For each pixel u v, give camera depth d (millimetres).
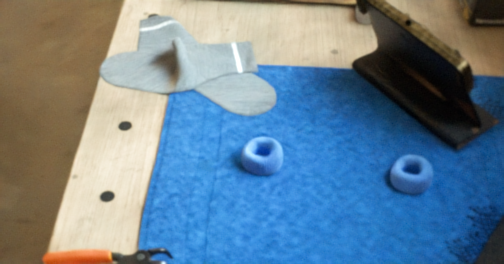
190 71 1006
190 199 865
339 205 858
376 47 1076
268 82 1013
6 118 2275
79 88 2375
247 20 1123
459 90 888
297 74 1026
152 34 1094
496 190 872
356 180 885
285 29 1107
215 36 1094
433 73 909
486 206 854
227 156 914
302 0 1144
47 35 2581
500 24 1110
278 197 867
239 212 851
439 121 928
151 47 1072
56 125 2252
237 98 987
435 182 882
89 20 2642
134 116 972
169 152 919
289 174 893
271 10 1142
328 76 1023
